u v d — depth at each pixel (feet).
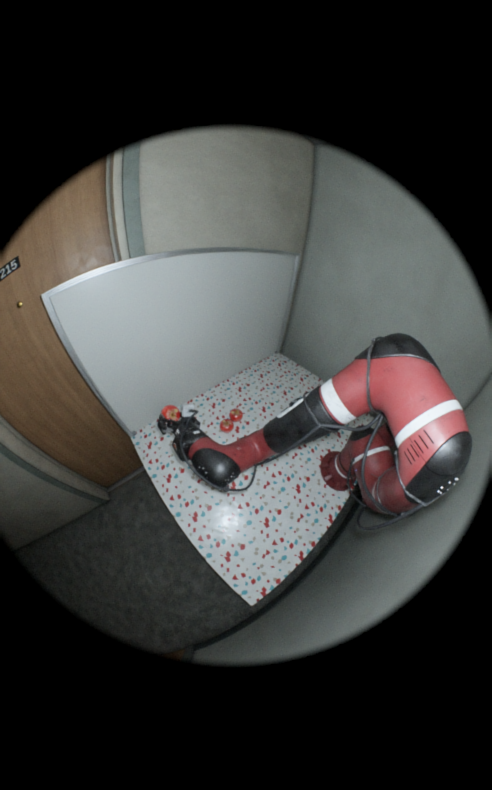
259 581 1.371
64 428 2.274
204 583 2.625
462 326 1.106
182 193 1.140
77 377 2.068
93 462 3.173
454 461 0.233
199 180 1.080
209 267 1.869
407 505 0.487
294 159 1.095
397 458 0.535
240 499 2.111
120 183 0.676
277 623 1.396
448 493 1.003
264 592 1.260
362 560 1.696
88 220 0.930
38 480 1.850
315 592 1.769
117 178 0.604
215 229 1.727
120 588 2.138
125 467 4.077
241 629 1.597
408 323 2.066
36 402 1.683
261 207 1.763
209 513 1.974
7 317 0.839
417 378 0.433
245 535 1.790
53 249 0.870
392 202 0.900
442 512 0.901
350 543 2.462
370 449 1.330
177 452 1.380
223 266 1.976
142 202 1.001
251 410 3.135
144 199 0.984
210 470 1.185
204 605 2.199
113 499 3.811
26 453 1.581
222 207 1.521
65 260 1.078
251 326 3.146
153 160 0.610
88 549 2.657
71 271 1.222
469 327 0.971
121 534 3.202
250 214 1.786
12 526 1.305
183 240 1.619
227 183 1.252
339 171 1.068
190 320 2.218
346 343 3.387
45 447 2.087
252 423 2.946
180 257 1.564
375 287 2.267
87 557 2.480
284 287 3.031
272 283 2.757
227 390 3.460
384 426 1.433
